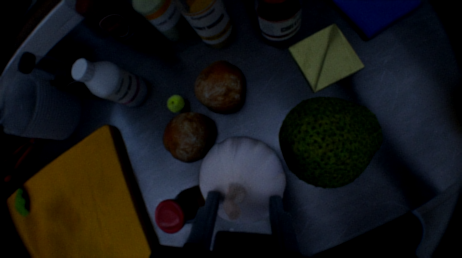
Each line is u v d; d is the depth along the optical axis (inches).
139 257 16.01
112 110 19.38
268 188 8.12
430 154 12.26
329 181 10.08
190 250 4.78
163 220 10.74
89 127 19.96
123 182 17.18
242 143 8.72
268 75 15.81
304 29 15.50
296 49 15.10
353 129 9.31
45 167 20.22
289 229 6.17
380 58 13.82
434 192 11.89
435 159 12.12
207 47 17.47
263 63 16.03
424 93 12.76
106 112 19.56
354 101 14.00
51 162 20.04
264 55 16.08
